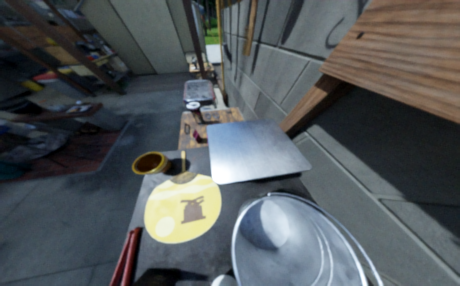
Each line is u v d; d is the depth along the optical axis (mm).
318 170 306
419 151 143
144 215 312
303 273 189
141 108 2012
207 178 379
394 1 99
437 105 90
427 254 155
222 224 294
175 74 3298
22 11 1236
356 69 133
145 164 364
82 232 816
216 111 965
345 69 143
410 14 93
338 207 272
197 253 258
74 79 2223
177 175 389
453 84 83
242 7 524
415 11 90
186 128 818
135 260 252
